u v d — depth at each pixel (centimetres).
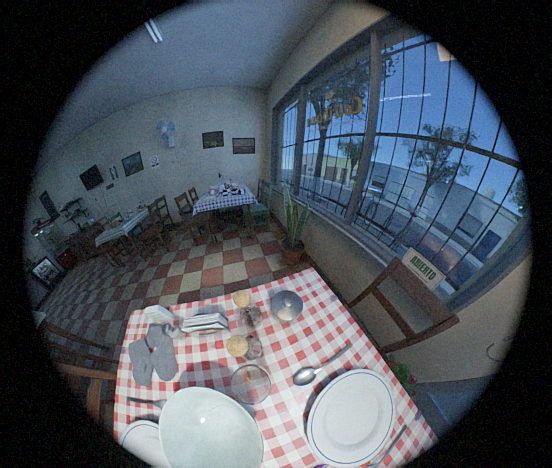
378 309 58.5
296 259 134.8
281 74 68.7
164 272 114.6
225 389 12.3
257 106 138.3
